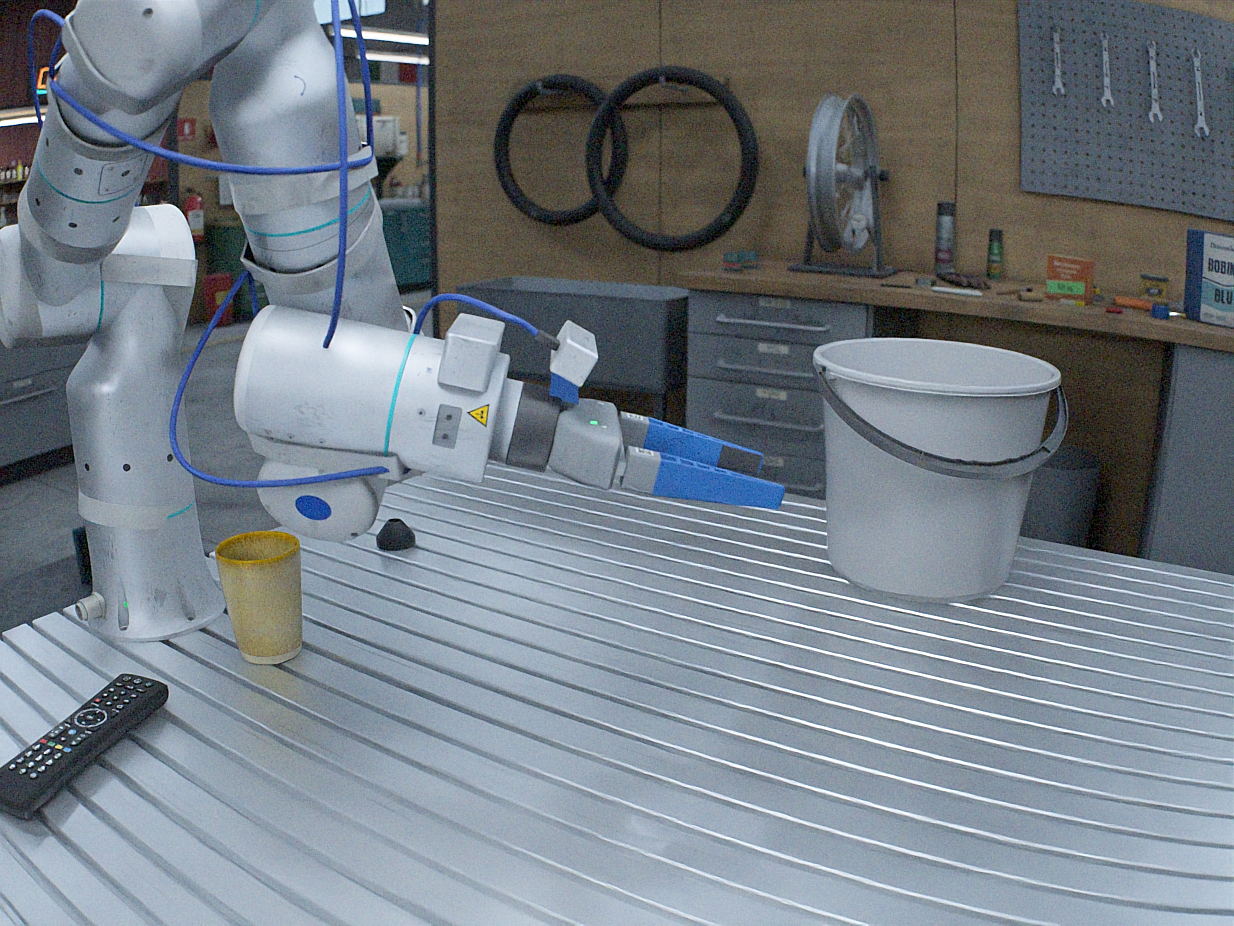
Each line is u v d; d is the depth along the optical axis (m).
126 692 0.778
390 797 0.711
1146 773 0.683
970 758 0.735
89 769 0.696
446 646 0.938
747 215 3.435
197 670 0.872
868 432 0.962
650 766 0.745
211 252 8.107
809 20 3.121
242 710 0.808
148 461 0.897
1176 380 2.235
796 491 2.878
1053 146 2.817
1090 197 2.800
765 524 1.262
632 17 3.439
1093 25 2.618
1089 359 2.954
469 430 0.691
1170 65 2.515
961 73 2.917
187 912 0.551
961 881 0.590
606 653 0.928
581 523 1.270
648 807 0.693
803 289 2.686
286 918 0.560
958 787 0.698
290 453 0.722
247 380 0.674
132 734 0.760
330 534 0.786
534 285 3.857
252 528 3.389
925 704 0.832
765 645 0.940
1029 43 2.754
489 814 0.683
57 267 0.747
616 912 0.582
